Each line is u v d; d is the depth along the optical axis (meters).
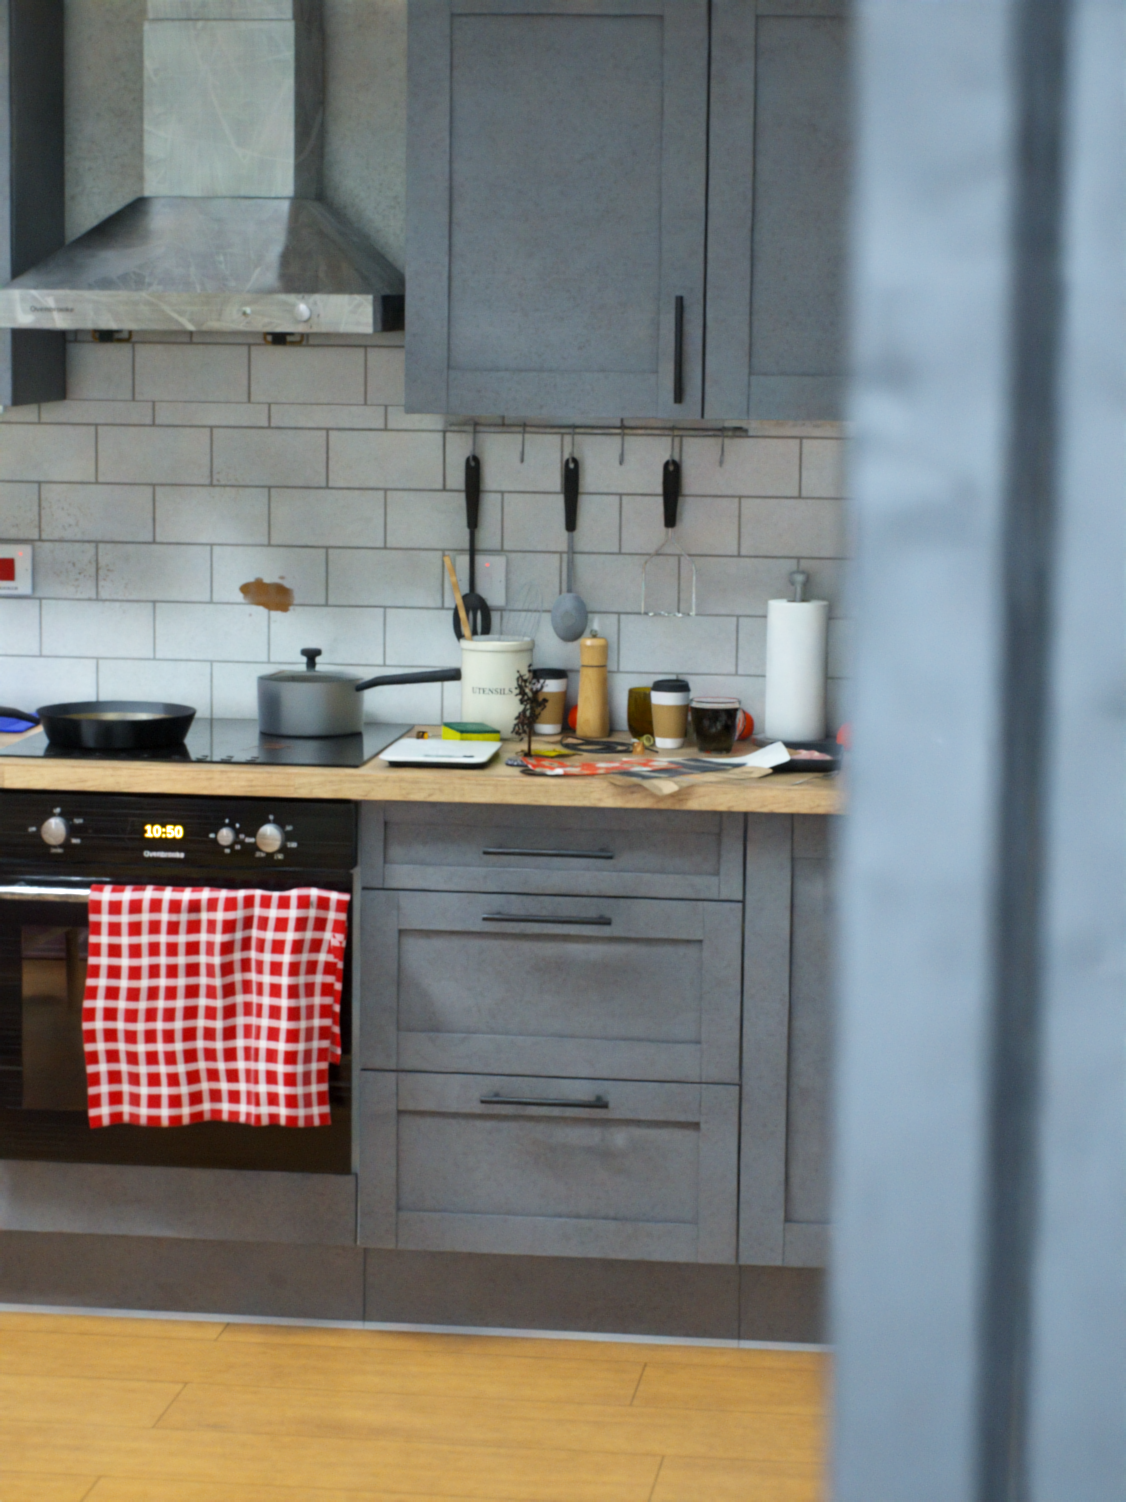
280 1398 5.518
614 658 6.207
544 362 5.843
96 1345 5.775
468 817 5.690
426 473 6.208
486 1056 5.735
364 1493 5.096
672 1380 5.633
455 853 5.708
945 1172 1.230
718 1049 5.686
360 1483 5.138
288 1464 5.215
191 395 6.242
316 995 5.660
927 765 1.213
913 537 1.204
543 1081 5.728
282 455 6.235
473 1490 5.115
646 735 6.037
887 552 1.205
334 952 5.651
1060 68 1.216
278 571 6.262
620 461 6.088
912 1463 1.244
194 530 6.271
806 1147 5.696
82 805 5.723
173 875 5.718
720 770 5.723
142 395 6.253
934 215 1.190
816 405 5.789
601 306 5.820
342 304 5.704
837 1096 1.232
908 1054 1.226
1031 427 1.206
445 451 6.199
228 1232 5.826
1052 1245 1.228
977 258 1.190
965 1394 1.238
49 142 6.128
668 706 5.982
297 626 6.270
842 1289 1.239
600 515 6.179
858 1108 1.231
